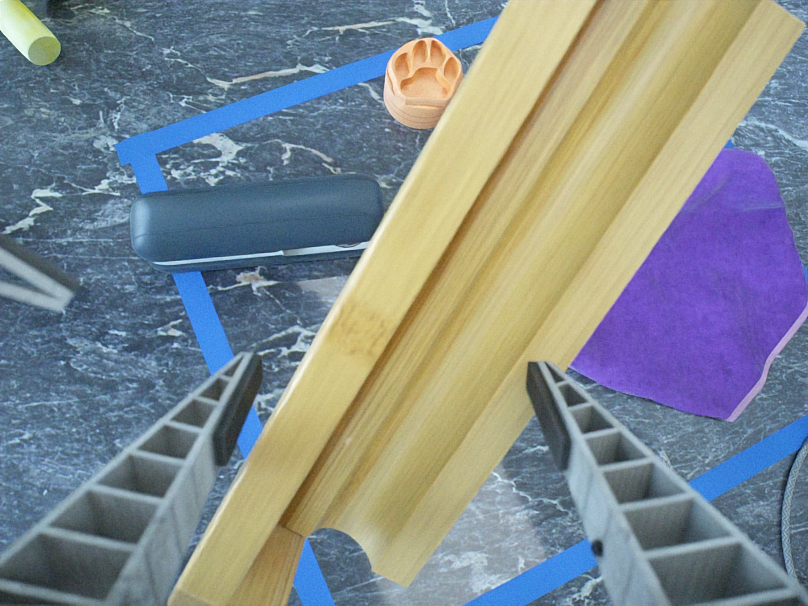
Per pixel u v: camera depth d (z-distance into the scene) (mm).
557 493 352
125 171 374
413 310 130
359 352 100
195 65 397
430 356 139
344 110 399
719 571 80
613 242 124
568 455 105
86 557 78
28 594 68
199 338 353
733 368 375
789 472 369
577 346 131
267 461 107
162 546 81
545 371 127
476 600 333
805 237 411
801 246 409
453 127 90
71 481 327
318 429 105
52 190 366
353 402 137
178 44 399
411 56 376
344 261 374
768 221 404
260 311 361
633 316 380
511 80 87
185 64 396
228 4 411
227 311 359
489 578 337
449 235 94
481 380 141
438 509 144
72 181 369
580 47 114
